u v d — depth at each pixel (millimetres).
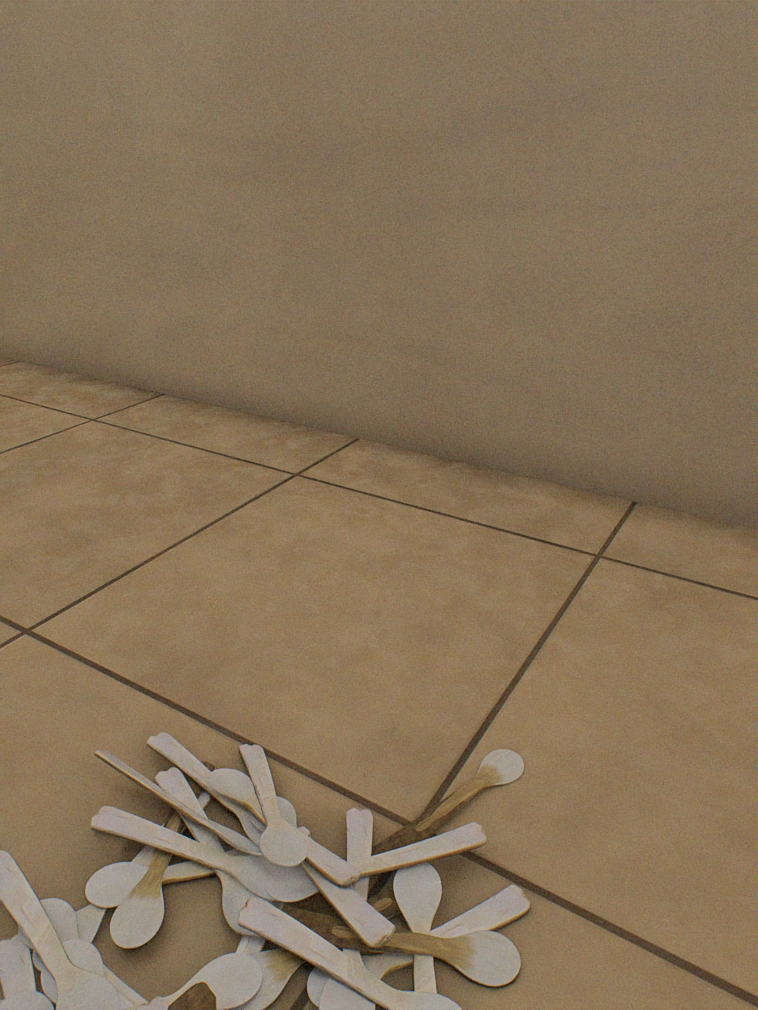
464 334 759
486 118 664
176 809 374
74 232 1011
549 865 366
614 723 455
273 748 437
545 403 741
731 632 538
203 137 836
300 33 727
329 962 310
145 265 963
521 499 736
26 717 461
